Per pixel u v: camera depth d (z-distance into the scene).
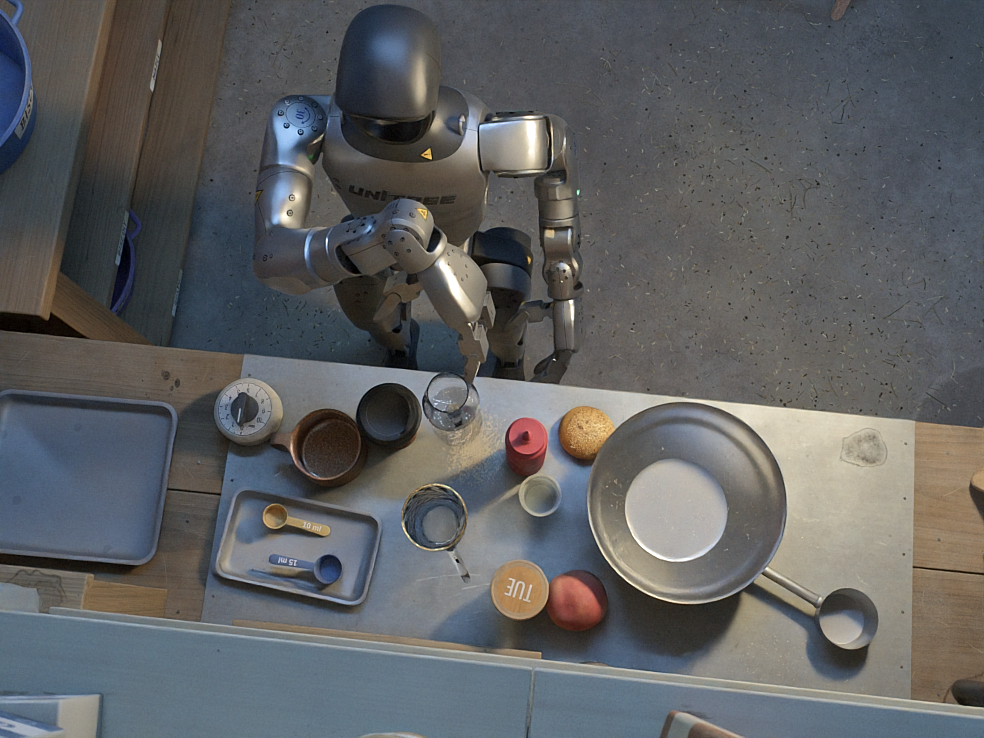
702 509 1.501
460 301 1.210
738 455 1.467
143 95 2.069
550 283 1.639
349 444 1.517
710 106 2.582
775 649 1.458
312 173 1.352
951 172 2.536
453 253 1.224
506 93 2.597
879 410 2.406
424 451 1.527
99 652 0.770
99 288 1.979
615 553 1.427
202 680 0.764
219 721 0.758
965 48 2.610
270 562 1.466
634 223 2.516
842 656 1.455
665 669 1.454
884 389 2.417
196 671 0.766
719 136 2.564
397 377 1.552
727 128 2.569
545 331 2.458
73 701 0.710
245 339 2.462
